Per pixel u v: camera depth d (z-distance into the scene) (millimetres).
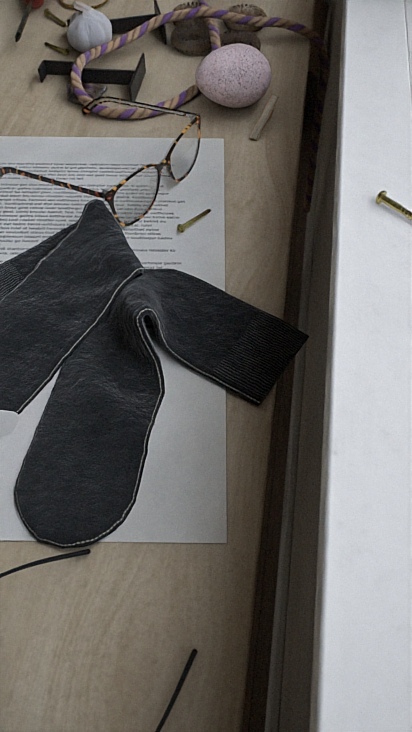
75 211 607
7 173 641
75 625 386
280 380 1434
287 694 868
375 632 238
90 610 391
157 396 475
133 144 670
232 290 549
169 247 579
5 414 448
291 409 1366
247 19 778
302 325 1395
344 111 438
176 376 494
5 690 365
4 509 429
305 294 1449
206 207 611
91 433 456
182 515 427
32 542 417
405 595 246
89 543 413
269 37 804
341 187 390
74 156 658
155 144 670
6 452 455
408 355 314
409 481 274
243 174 642
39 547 415
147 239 585
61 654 377
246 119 699
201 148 666
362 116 435
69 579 403
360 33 502
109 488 432
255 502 434
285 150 666
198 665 373
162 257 571
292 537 1112
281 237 588
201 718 357
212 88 672
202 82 673
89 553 411
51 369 490
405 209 371
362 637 237
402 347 317
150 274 548
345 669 230
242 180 637
